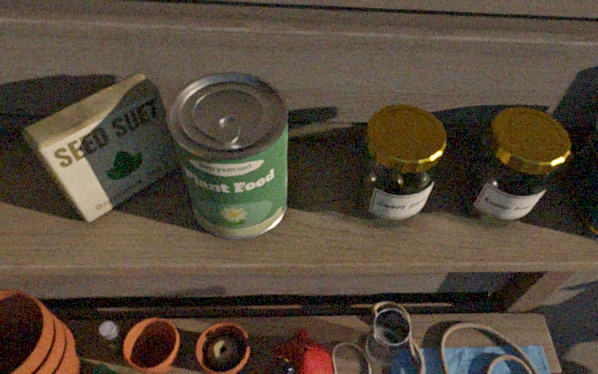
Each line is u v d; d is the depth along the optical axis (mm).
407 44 444
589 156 489
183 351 839
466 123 538
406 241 477
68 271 438
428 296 1038
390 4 437
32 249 438
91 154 406
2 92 468
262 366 835
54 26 410
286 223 478
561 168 550
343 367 846
